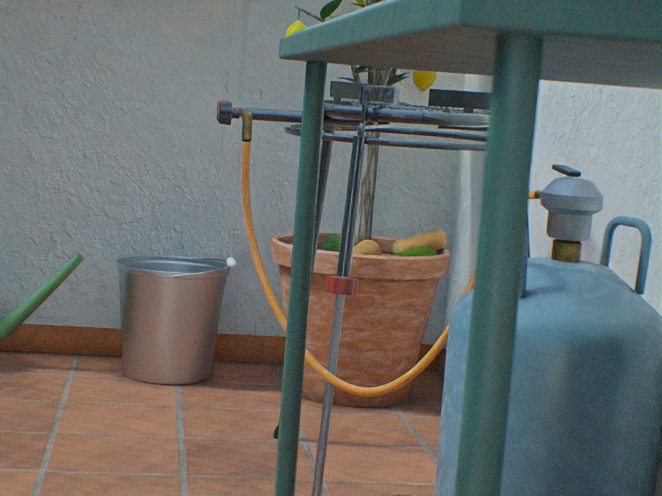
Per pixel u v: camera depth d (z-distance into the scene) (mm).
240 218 3122
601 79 1269
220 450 2394
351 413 2748
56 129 3039
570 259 1730
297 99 3104
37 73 3017
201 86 3070
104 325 3112
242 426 2575
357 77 2843
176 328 2851
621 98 2079
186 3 3041
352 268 2698
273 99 3096
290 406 1467
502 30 587
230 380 2968
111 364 3038
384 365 2790
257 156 3108
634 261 1981
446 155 3169
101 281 3097
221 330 3150
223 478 2225
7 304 3075
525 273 1664
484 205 631
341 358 2773
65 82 3028
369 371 2783
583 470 1631
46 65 3017
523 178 625
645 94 1978
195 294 2850
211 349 2936
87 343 3108
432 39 717
